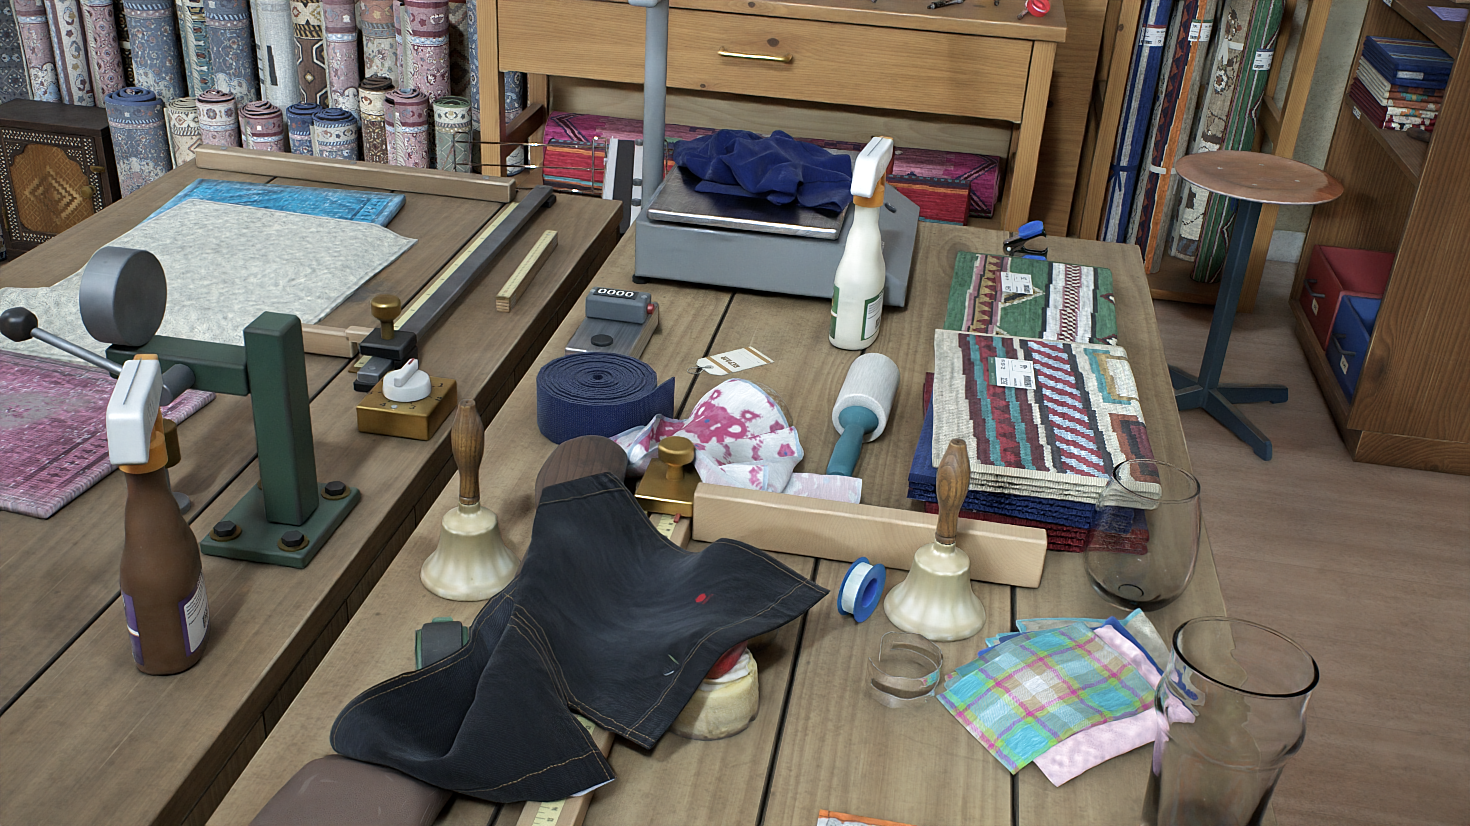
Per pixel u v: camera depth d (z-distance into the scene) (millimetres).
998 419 1285
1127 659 1045
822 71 2930
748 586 1046
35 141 3521
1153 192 3905
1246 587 2682
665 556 1145
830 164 1777
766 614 1012
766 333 1611
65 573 1161
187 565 1032
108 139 3513
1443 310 2962
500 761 889
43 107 3598
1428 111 3160
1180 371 3382
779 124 3388
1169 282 3958
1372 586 2709
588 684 979
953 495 1075
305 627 1123
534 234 1906
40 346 1517
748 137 1777
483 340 1600
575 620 1026
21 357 1478
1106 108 3702
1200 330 3768
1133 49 3775
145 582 1010
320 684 1022
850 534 1182
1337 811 2151
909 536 1173
